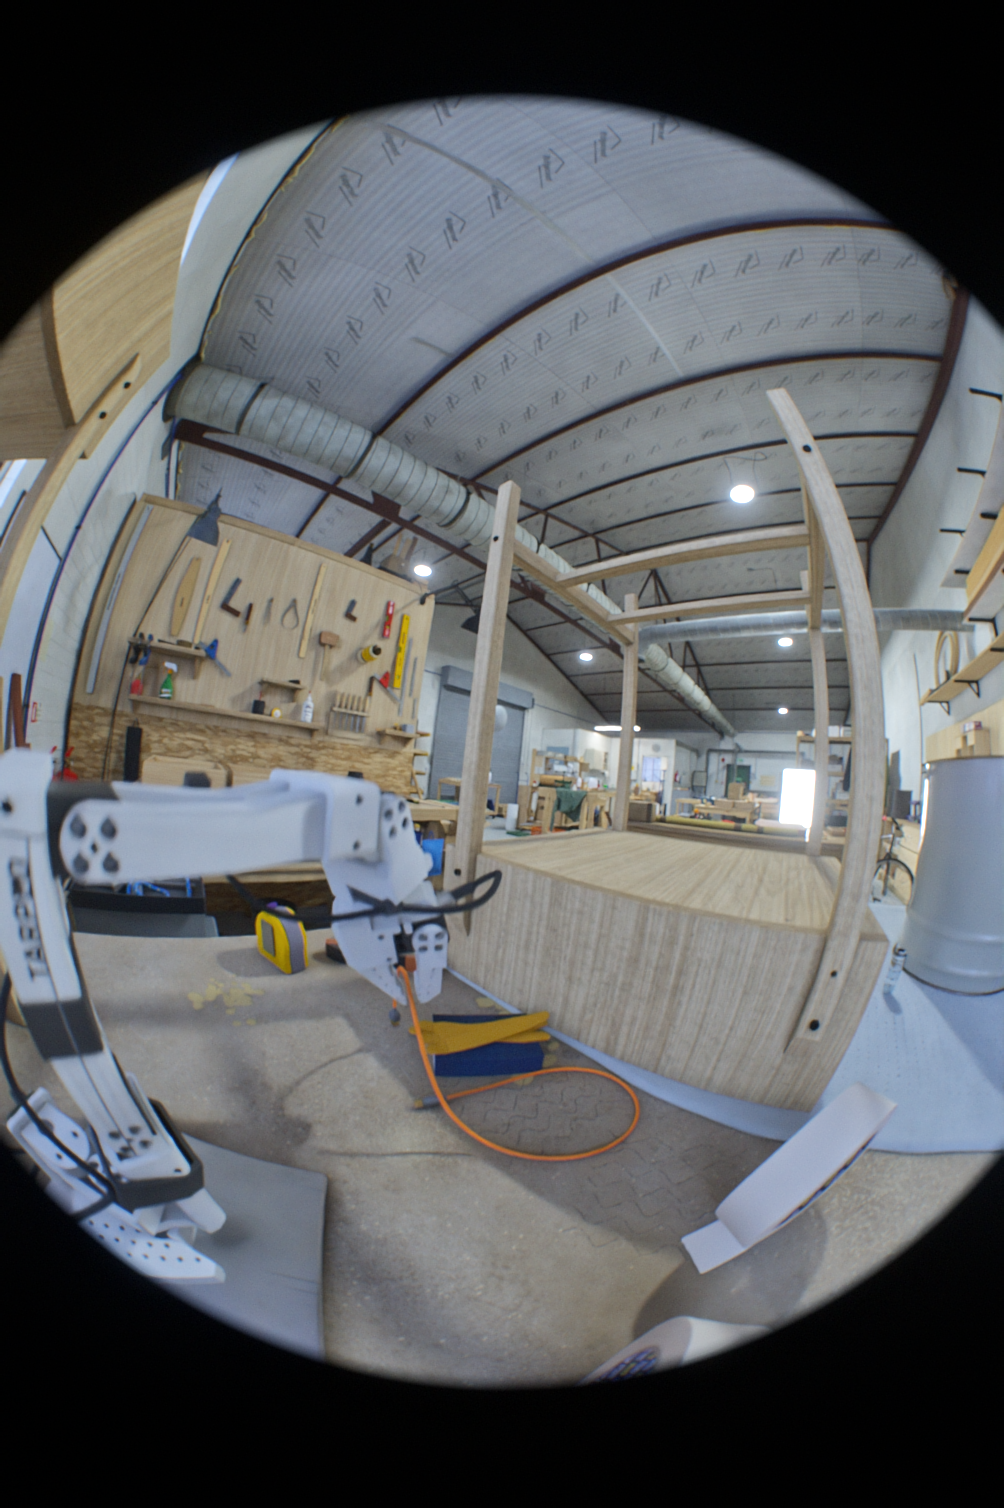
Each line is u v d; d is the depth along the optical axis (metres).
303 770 2.221
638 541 5.642
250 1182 0.069
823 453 2.136
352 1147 0.137
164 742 1.530
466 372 1.753
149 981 0.215
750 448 2.440
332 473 2.739
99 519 0.828
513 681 10.776
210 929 0.904
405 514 4.007
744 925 0.227
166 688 1.476
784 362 1.163
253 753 1.965
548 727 12.073
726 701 10.752
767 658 8.154
